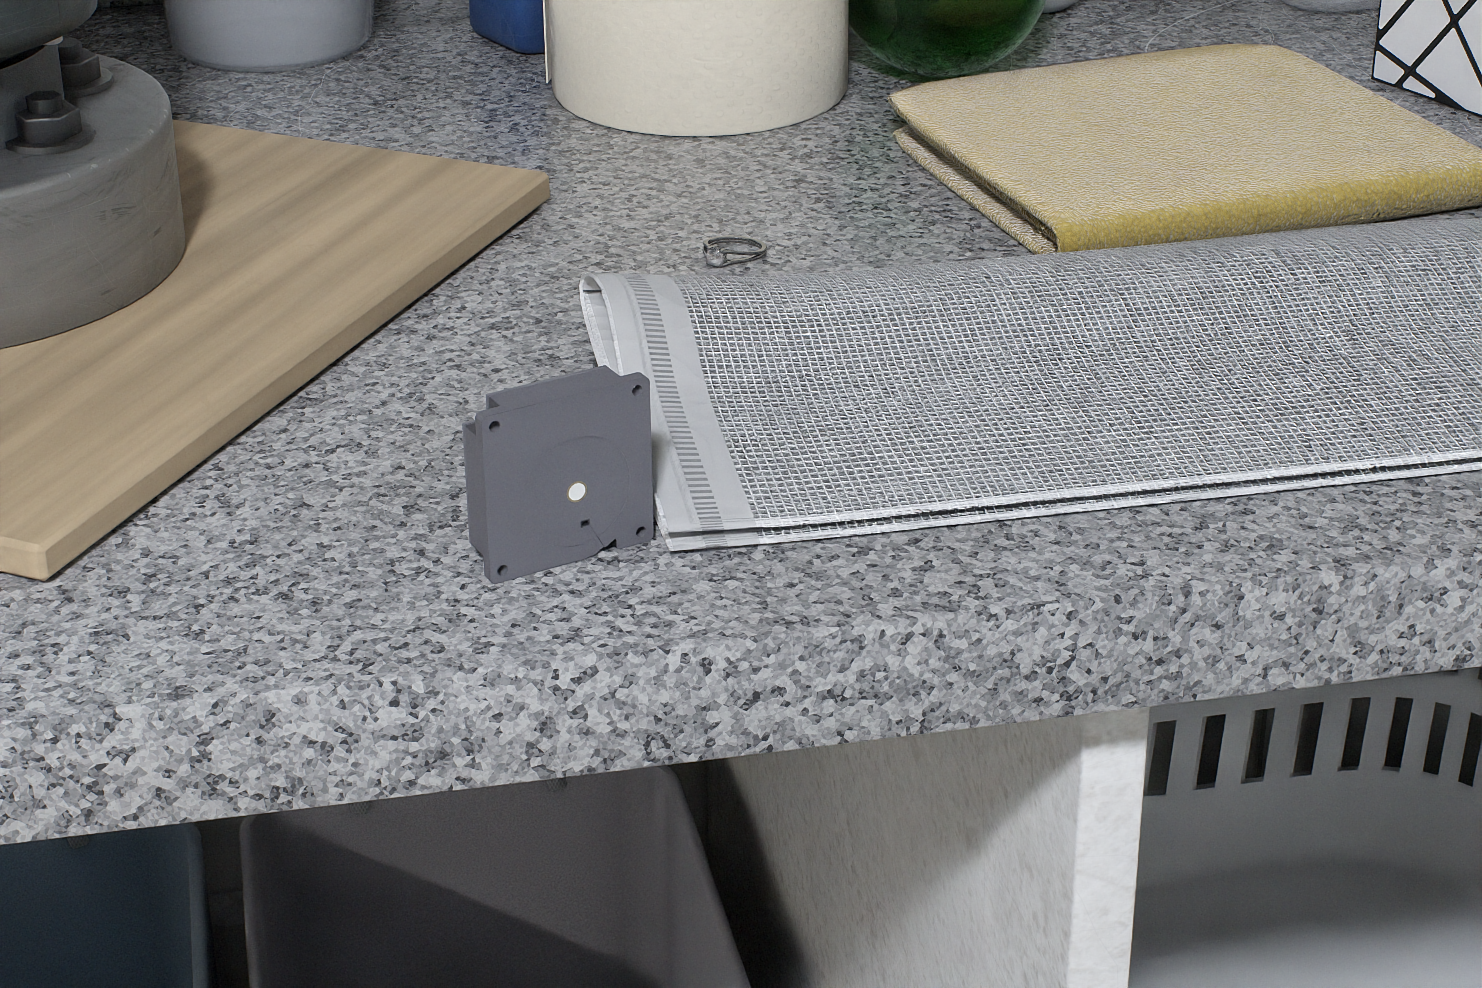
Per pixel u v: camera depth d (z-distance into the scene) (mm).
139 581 627
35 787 580
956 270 753
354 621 610
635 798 1193
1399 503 659
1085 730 671
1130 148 845
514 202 824
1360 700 1372
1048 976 726
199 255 782
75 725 575
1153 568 630
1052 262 755
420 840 1180
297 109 935
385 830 1174
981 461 666
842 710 616
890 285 739
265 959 1110
